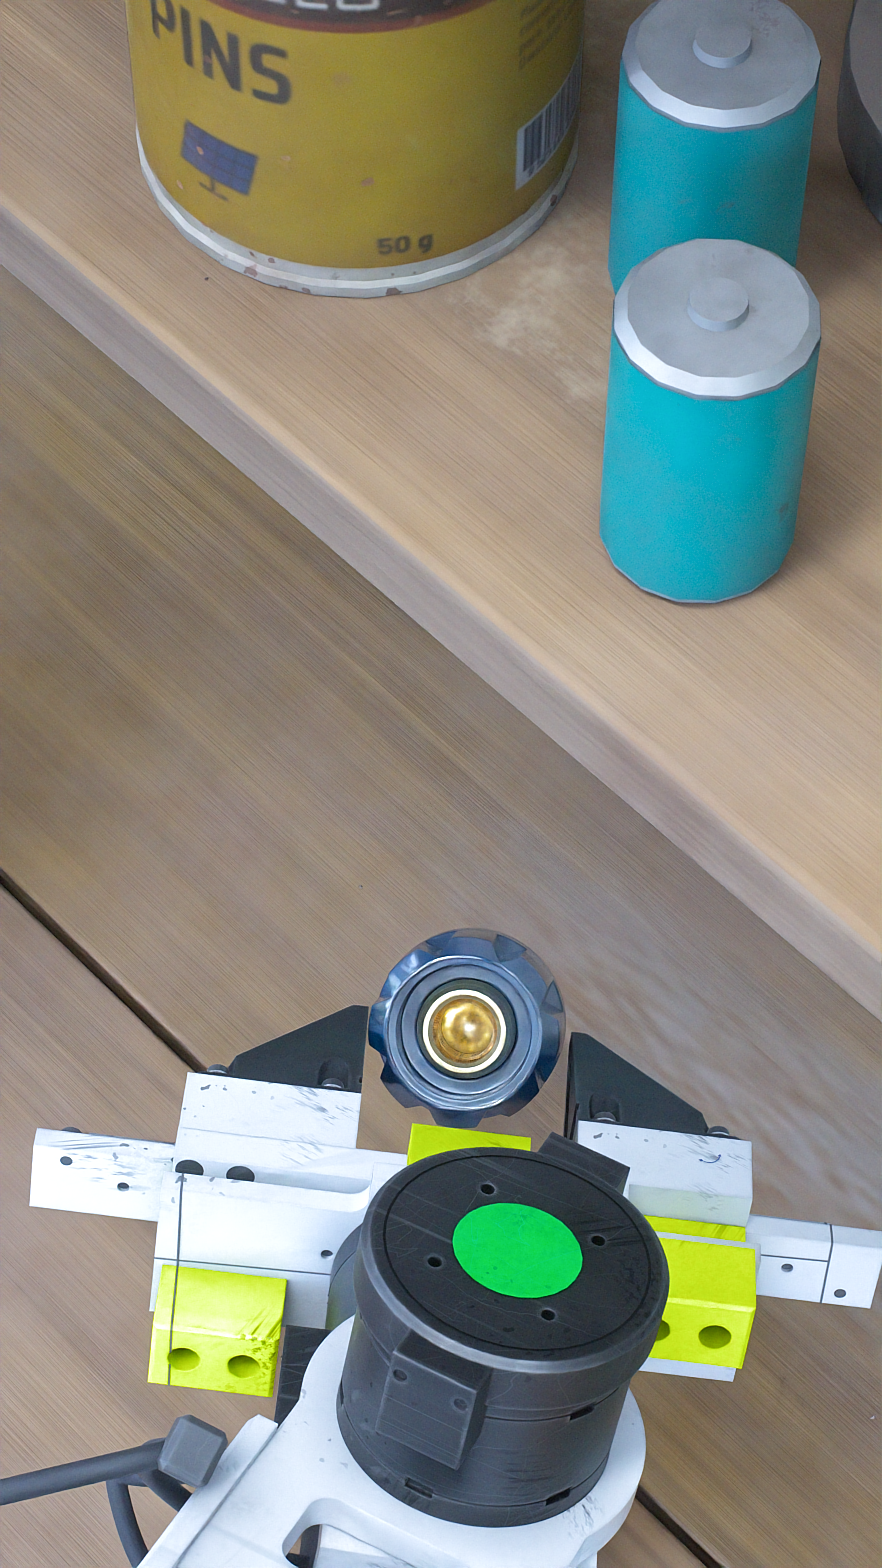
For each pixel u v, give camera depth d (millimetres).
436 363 644
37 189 666
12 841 1111
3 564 1169
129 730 1134
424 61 606
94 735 1133
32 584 1165
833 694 605
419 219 638
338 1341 763
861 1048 1072
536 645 610
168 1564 705
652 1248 730
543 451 633
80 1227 1039
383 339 647
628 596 616
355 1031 924
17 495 1185
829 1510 992
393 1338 708
